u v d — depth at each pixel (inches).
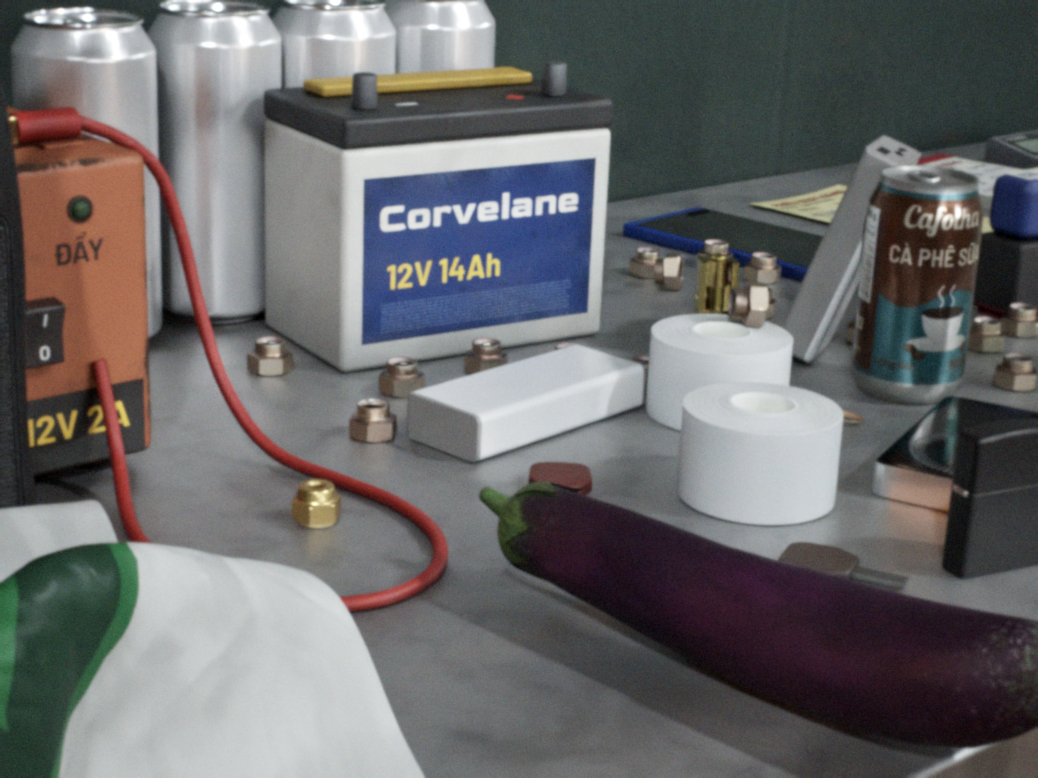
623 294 40.61
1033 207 38.89
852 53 54.56
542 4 46.30
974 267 33.67
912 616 21.54
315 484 27.92
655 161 50.44
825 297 35.66
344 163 33.29
